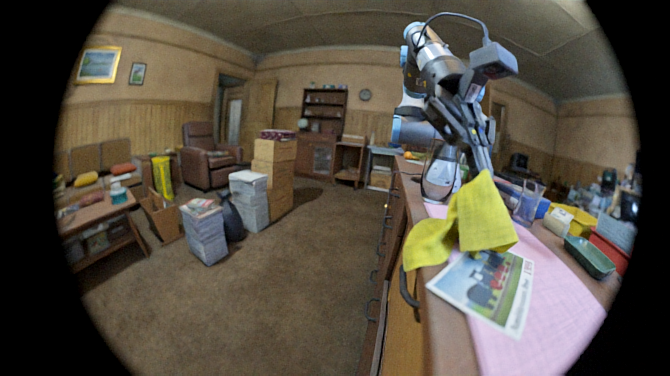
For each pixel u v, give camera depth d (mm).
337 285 983
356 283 1016
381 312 393
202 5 1114
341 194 2677
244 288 804
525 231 210
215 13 1418
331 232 1612
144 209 803
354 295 913
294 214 1864
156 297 436
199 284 696
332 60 3161
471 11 1182
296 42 2890
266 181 1478
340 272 1106
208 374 233
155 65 1248
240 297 731
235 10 1509
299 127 3263
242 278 874
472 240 146
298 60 3307
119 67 631
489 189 145
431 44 208
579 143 1407
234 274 884
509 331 58
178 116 2018
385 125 3205
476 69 138
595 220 248
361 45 2912
